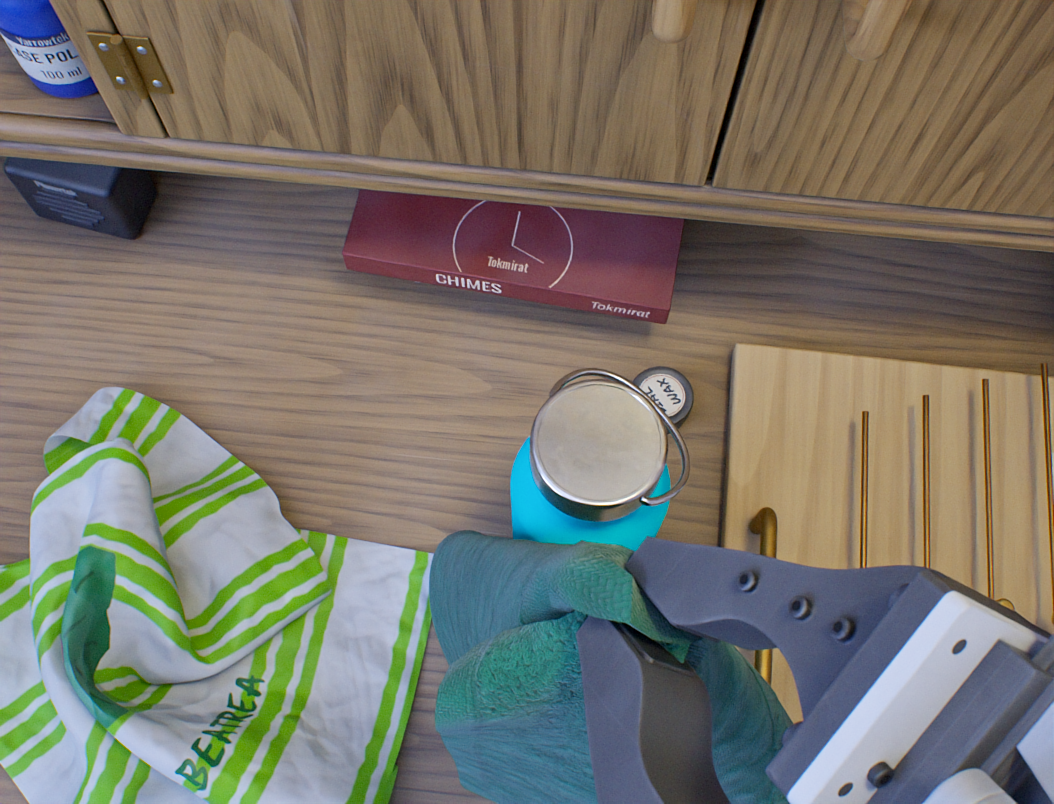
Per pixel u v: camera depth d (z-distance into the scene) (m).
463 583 0.502
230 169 0.575
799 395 0.694
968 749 0.181
